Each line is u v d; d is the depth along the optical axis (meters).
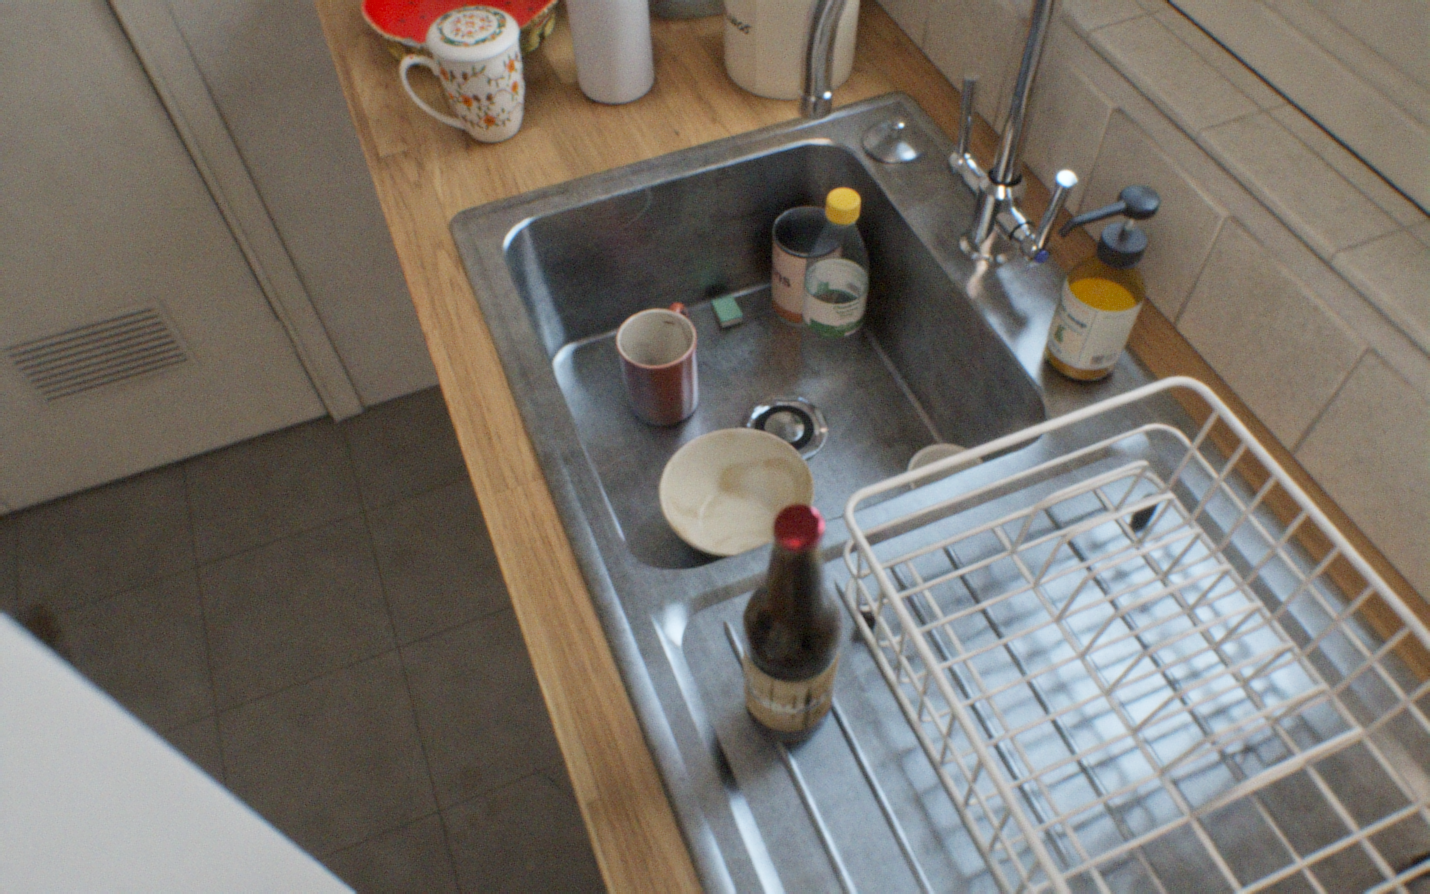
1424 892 0.643
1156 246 0.898
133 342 1.725
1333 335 0.751
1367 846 0.638
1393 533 0.759
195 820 0.358
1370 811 0.672
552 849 1.551
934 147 1.060
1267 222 0.783
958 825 0.670
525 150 1.070
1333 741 0.596
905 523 0.799
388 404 2.055
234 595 1.809
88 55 1.372
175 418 1.889
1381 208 0.746
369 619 1.778
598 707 0.716
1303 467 0.822
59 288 1.607
